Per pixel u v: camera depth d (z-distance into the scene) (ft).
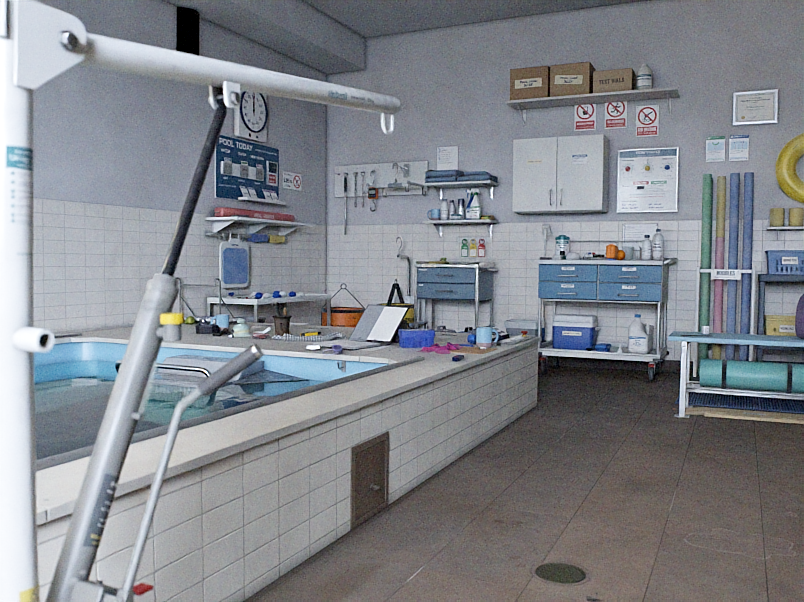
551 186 19.443
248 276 19.465
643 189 19.207
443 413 9.958
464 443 10.765
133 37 15.836
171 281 4.034
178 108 17.206
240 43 19.226
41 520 4.140
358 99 5.884
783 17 17.641
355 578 6.485
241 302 17.817
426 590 6.261
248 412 6.984
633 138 19.331
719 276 17.239
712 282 18.646
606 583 6.415
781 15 17.658
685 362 13.494
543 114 20.337
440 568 6.727
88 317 14.993
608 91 18.688
